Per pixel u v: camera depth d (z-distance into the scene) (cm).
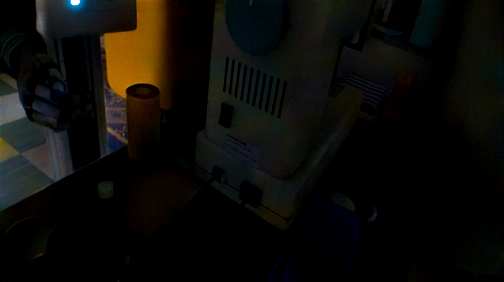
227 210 45.0
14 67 47.5
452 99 73.5
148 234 39.1
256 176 41.4
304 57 32.7
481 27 70.7
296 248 28.6
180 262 36.8
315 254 28.4
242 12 31.5
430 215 51.4
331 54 37.3
